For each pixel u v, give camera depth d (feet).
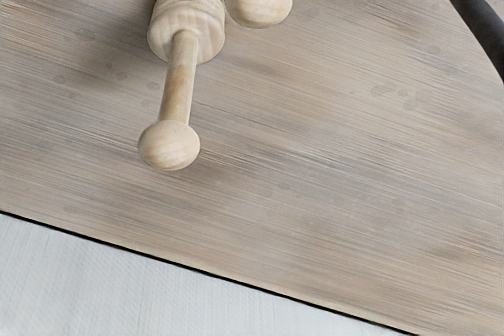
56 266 1.095
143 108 1.062
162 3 0.956
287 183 1.115
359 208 1.135
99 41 1.020
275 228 1.147
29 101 1.055
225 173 1.107
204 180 1.111
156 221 1.140
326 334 1.182
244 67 1.038
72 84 1.046
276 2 0.629
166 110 0.739
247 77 1.045
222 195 1.122
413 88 1.055
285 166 1.103
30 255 1.095
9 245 1.097
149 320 1.071
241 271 1.180
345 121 1.074
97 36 1.017
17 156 1.091
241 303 1.171
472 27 0.708
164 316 1.088
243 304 1.171
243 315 1.150
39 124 1.070
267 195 1.123
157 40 0.930
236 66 1.038
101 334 1.018
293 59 1.034
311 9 1.005
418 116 1.073
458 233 1.155
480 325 1.230
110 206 1.128
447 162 1.104
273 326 1.153
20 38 1.017
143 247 1.159
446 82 1.051
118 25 1.011
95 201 1.124
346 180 1.114
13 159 1.093
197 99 1.057
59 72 1.038
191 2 0.936
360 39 1.024
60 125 1.071
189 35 0.910
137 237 1.151
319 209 1.134
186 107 0.754
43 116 1.065
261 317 1.161
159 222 1.140
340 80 1.048
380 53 1.032
